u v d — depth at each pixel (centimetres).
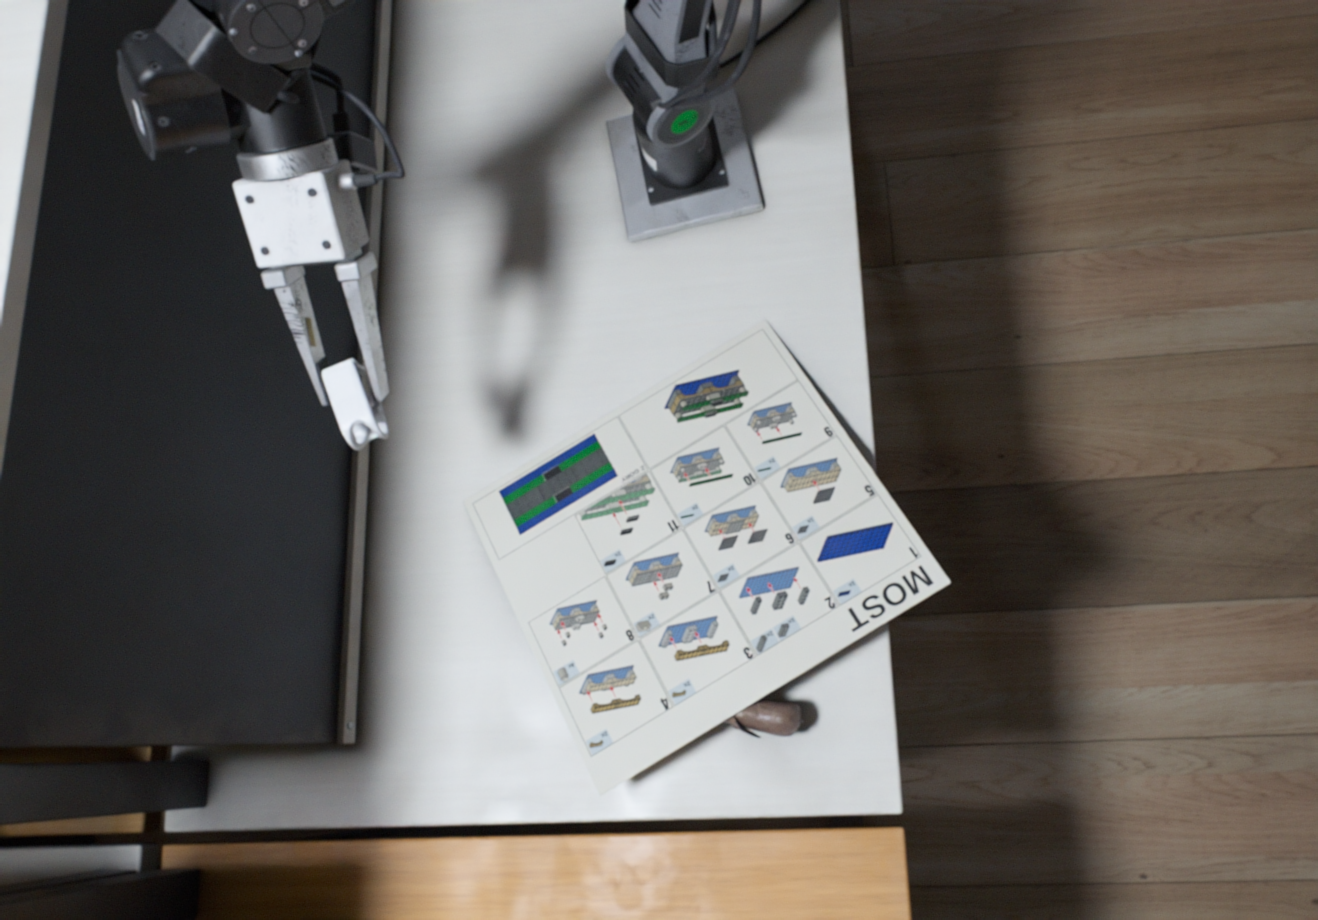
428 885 91.7
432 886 91.6
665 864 89.5
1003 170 180.9
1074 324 172.4
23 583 76.5
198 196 93.2
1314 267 169.4
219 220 94.5
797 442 94.6
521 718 94.2
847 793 88.9
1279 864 148.8
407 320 105.8
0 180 62.2
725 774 90.6
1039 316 173.6
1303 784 150.9
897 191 182.7
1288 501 160.9
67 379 81.5
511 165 108.7
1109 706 157.1
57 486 79.5
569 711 89.4
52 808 77.7
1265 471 162.5
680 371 100.4
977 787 156.8
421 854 92.4
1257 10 182.0
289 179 71.1
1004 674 160.3
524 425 101.3
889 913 86.1
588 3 112.4
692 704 87.2
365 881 92.5
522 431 101.1
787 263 101.8
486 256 106.4
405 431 102.8
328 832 168.2
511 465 100.4
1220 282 170.9
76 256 83.7
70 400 81.4
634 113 96.6
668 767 91.4
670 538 93.7
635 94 91.3
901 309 177.1
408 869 92.3
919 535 167.3
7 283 60.6
